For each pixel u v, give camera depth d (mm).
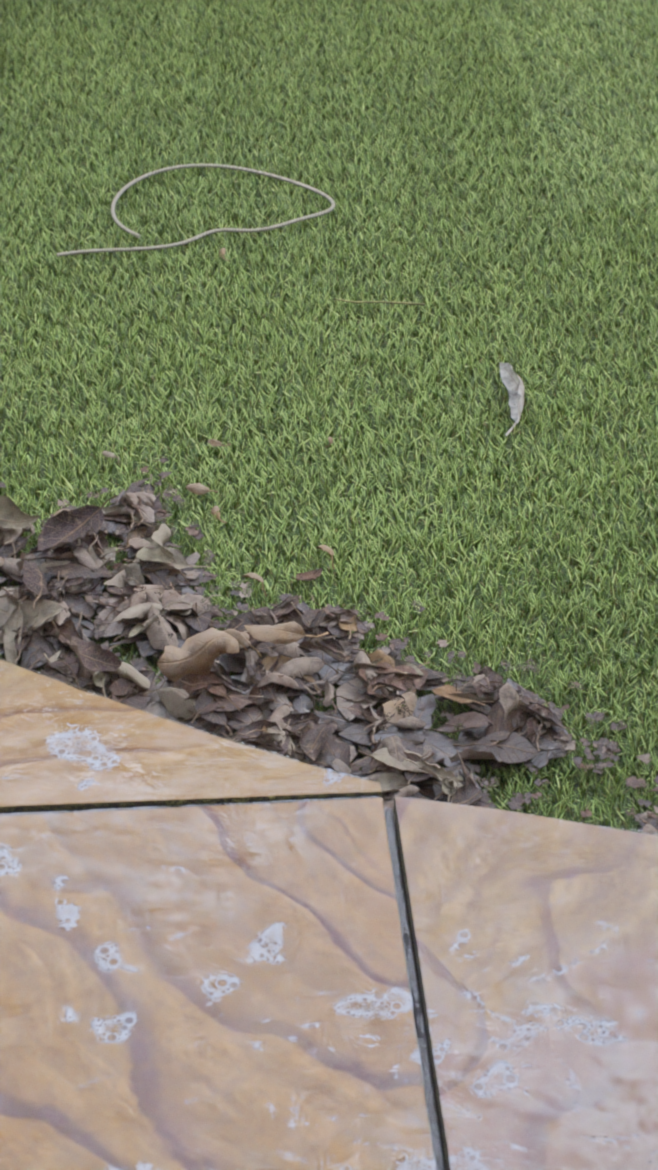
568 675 1676
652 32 2706
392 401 1990
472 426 1952
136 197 2320
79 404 1999
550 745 1594
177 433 1947
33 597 1714
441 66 2627
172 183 2343
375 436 1962
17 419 1976
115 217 2257
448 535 1836
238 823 1422
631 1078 1253
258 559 1809
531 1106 1236
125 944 1335
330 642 1654
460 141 2445
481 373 2052
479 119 2507
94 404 1974
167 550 1730
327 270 2190
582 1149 1212
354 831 1417
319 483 1880
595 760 1603
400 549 1815
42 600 1664
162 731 1496
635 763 1597
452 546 1802
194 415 1987
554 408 1982
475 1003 1298
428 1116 1248
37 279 2167
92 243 2229
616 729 1607
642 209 2306
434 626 1715
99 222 2276
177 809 1432
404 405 1990
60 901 1364
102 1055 1265
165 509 1858
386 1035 1278
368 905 1363
